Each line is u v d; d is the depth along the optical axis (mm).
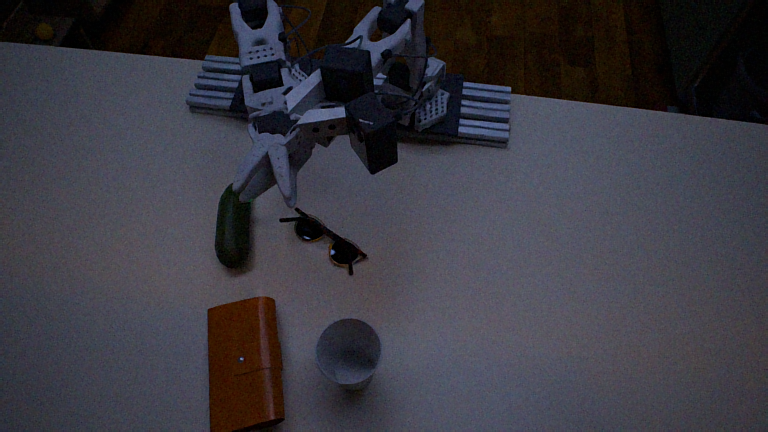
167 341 720
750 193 836
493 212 820
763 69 1560
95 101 937
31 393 685
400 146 883
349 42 585
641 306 742
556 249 788
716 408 672
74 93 948
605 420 667
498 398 682
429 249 789
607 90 1954
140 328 729
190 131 902
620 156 872
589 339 719
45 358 708
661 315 736
